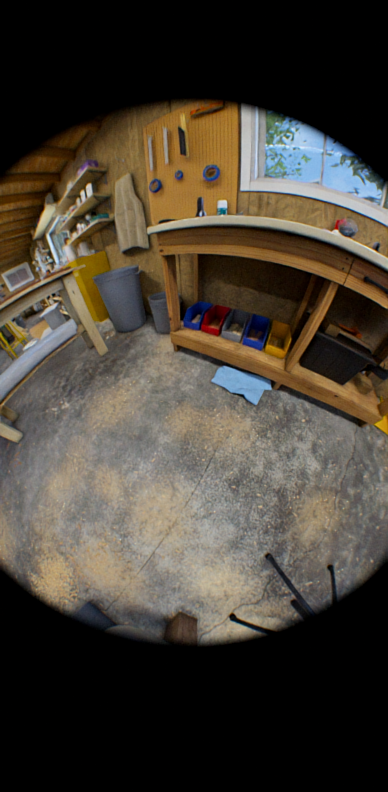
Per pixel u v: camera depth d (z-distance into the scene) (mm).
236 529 380
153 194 608
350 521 241
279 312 918
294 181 261
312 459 535
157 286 1342
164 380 964
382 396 645
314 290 658
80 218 928
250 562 263
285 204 392
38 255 2204
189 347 1017
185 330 1025
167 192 575
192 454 636
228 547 327
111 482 525
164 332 1333
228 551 314
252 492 487
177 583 216
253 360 790
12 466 440
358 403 515
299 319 777
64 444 629
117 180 542
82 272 1164
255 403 794
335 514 303
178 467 593
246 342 863
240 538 349
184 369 1027
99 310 1609
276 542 304
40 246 1651
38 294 534
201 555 310
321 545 224
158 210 711
